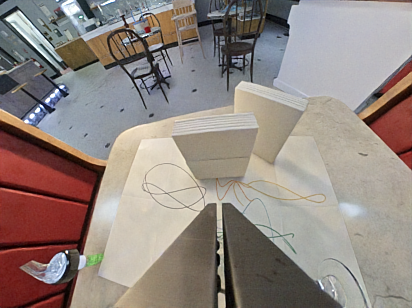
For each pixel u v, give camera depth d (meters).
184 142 0.140
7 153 0.306
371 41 0.636
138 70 1.350
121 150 0.312
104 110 1.958
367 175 0.183
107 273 0.176
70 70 4.879
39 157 0.383
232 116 0.132
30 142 0.378
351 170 0.193
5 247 0.286
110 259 0.186
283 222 0.177
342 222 0.159
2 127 0.306
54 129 2.058
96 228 0.218
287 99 0.133
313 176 0.202
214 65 2.055
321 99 0.291
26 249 0.308
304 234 0.163
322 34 0.828
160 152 0.284
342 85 0.895
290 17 0.951
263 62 1.891
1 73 2.031
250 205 0.200
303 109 0.121
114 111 1.860
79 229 0.470
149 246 0.190
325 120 0.256
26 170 0.343
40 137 0.372
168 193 0.233
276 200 0.196
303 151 0.229
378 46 0.622
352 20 0.656
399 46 0.556
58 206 0.415
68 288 0.431
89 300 0.159
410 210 0.146
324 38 0.832
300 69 1.132
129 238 0.201
